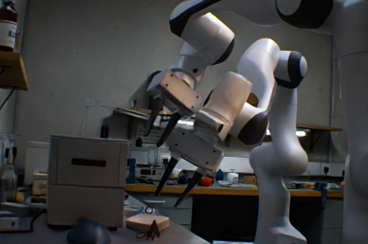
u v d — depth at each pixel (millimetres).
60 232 975
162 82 1120
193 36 1133
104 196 1042
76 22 2997
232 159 3262
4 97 2085
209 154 1113
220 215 3204
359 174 657
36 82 2901
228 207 3225
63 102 2953
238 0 980
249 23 3400
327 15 775
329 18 778
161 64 3173
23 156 2857
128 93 3093
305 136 3515
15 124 2848
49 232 961
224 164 3242
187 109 1158
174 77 1147
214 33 1133
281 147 1528
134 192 2477
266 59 1381
